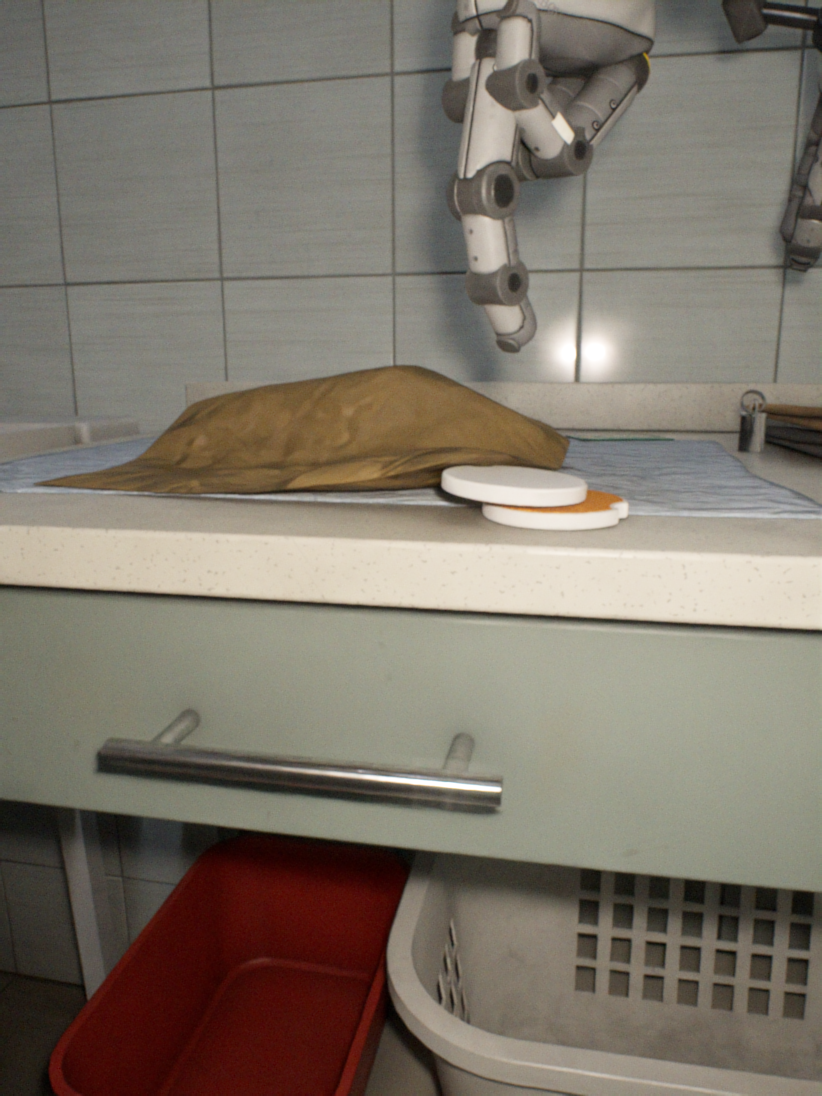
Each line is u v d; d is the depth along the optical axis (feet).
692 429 2.710
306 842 2.947
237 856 2.965
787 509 1.255
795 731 1.051
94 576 1.162
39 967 3.999
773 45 2.507
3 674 1.281
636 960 2.664
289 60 2.804
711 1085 1.559
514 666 1.108
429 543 1.056
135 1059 2.342
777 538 1.070
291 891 2.971
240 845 2.966
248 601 1.181
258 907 2.997
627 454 2.030
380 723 1.168
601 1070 1.597
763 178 2.597
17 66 2.997
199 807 1.263
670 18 2.546
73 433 2.755
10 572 1.189
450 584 1.058
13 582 1.193
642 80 1.047
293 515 1.244
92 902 3.123
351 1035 2.675
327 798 1.213
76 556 1.160
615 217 2.712
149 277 3.081
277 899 2.986
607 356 2.818
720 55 2.542
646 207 2.686
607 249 2.739
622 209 2.702
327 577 1.090
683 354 2.767
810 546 1.023
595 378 2.842
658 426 2.730
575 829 1.144
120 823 3.692
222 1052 2.606
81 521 1.204
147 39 2.882
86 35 2.921
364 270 2.916
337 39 2.758
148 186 3.002
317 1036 2.671
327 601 1.101
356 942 2.941
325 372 3.029
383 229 2.871
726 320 2.716
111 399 3.226
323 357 3.017
